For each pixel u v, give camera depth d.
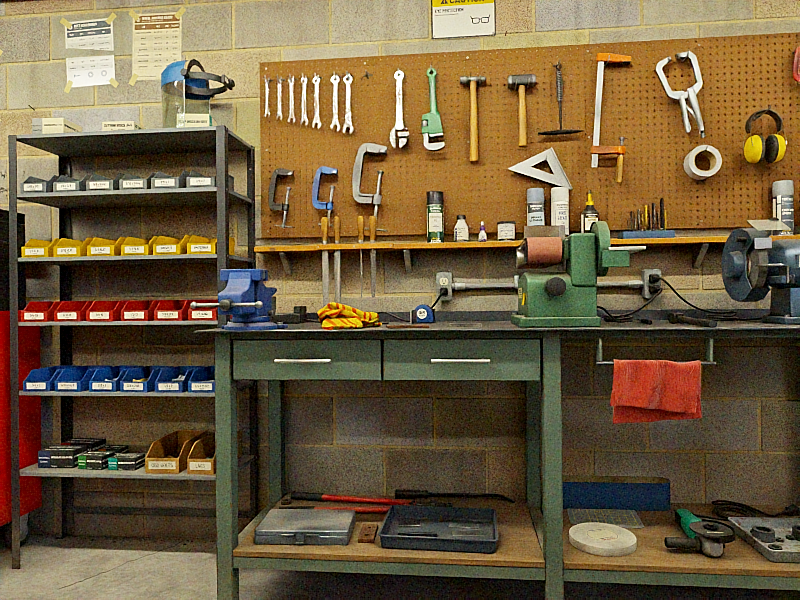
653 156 2.183
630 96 2.192
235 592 1.809
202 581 2.040
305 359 1.724
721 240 2.072
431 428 2.295
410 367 1.730
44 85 2.473
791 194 2.063
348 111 2.274
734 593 1.917
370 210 2.297
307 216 2.324
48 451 2.203
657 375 1.611
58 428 2.462
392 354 1.736
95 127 2.448
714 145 2.160
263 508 2.367
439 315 2.276
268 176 2.341
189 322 2.086
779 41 2.137
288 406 2.357
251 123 2.375
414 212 2.278
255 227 2.373
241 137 2.380
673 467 2.197
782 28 2.160
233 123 2.388
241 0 2.386
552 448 1.686
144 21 2.425
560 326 1.708
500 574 1.705
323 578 2.052
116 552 2.285
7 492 2.199
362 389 2.325
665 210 2.115
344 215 2.308
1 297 2.200
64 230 2.452
